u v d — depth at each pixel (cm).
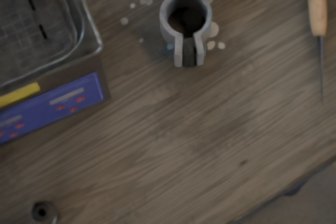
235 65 96.4
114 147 94.0
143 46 97.2
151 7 98.4
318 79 95.8
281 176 92.8
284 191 92.7
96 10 98.5
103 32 97.7
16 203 92.5
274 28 97.5
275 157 93.4
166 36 95.3
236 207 92.0
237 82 95.8
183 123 94.6
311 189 173.0
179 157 93.6
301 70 96.1
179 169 93.2
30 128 91.4
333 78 95.8
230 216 91.7
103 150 94.0
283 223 171.2
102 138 94.3
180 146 93.9
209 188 92.6
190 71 96.3
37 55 84.1
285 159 93.3
